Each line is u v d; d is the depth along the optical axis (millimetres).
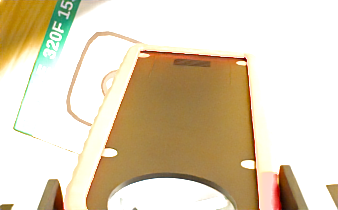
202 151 143
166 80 181
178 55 200
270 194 124
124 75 179
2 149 360
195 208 124
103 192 125
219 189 130
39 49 343
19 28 339
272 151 142
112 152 141
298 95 351
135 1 335
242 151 144
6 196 364
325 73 347
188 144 146
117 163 136
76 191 122
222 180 132
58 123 354
